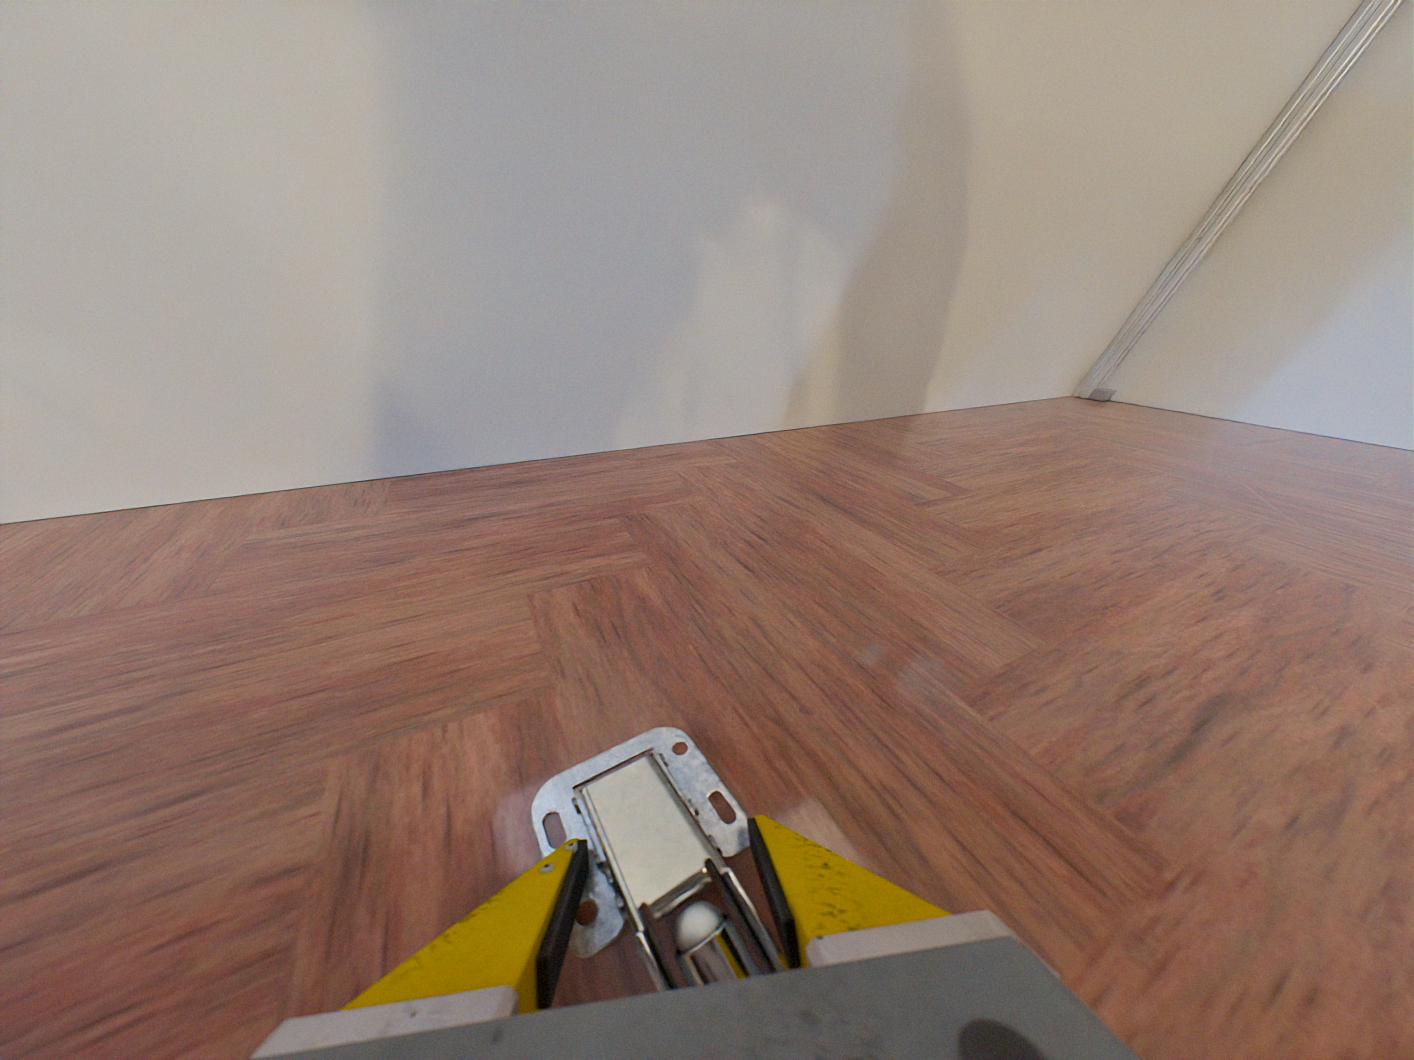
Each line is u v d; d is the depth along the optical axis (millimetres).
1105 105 304
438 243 208
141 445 214
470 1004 50
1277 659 152
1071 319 463
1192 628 166
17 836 95
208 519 223
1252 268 431
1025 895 90
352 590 174
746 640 154
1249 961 81
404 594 172
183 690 129
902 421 439
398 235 200
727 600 174
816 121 238
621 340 277
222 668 137
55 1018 72
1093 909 88
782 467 312
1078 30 262
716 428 362
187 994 74
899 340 379
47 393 189
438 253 210
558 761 113
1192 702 135
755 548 210
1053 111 291
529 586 179
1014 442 382
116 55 142
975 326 408
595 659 144
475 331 240
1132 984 78
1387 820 105
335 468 259
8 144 145
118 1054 68
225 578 179
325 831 97
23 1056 68
